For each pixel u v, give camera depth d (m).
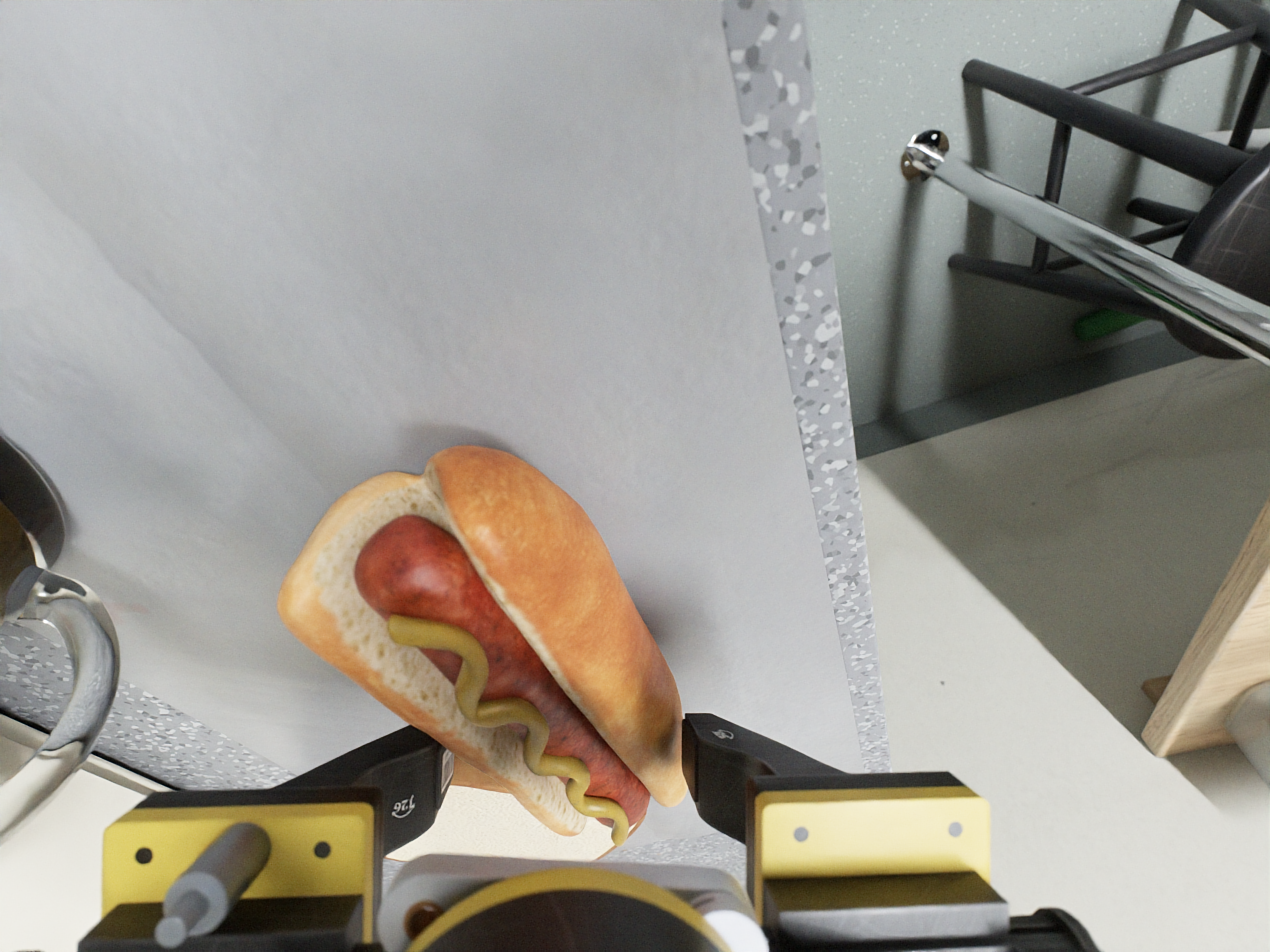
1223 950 0.603
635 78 0.095
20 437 0.132
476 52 0.092
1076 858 0.691
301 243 0.108
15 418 0.129
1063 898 0.671
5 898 0.192
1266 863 0.634
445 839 0.273
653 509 0.159
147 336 0.119
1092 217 1.034
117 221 0.104
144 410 0.128
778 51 0.094
